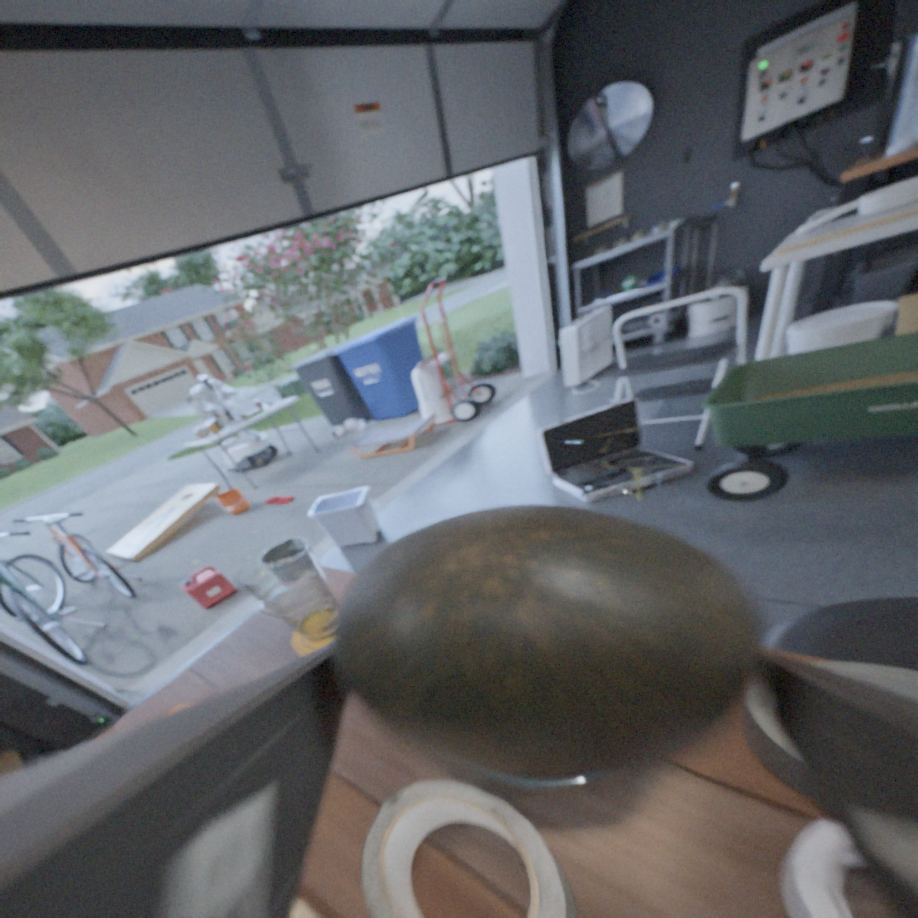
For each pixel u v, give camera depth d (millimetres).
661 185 3168
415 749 68
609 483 1923
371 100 2010
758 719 246
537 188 3115
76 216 1401
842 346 1477
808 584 1244
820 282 2656
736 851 232
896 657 505
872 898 205
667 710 51
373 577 65
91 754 51
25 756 1588
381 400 4623
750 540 1451
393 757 342
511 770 61
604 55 2892
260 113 1701
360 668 63
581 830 261
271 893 62
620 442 2113
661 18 2675
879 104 2503
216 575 2375
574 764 57
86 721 1818
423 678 54
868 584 1186
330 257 6092
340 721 86
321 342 8153
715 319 3211
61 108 1323
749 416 1419
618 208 3359
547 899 209
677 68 2778
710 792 256
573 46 2933
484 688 51
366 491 2315
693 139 2946
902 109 2183
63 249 1398
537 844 227
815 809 236
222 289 7556
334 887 283
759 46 2550
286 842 66
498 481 2487
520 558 53
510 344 4530
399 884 253
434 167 2368
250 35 1577
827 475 1588
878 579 1189
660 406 2556
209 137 1603
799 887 188
